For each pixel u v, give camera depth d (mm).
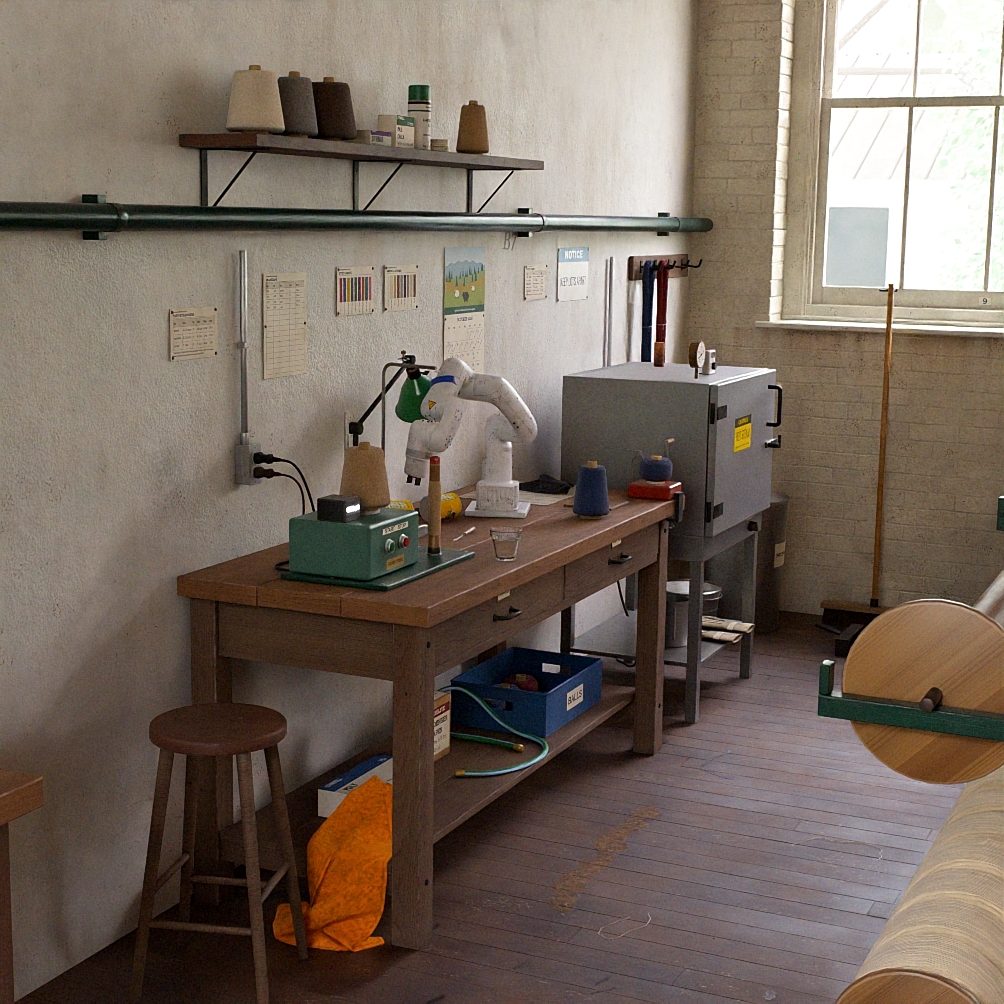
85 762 3879
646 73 6843
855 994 1937
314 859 4081
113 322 3839
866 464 7347
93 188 3735
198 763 3866
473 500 5285
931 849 2407
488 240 5614
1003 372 7045
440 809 4405
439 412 4743
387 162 4921
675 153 7246
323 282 4667
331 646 4012
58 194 3630
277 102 4049
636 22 6692
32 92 3529
